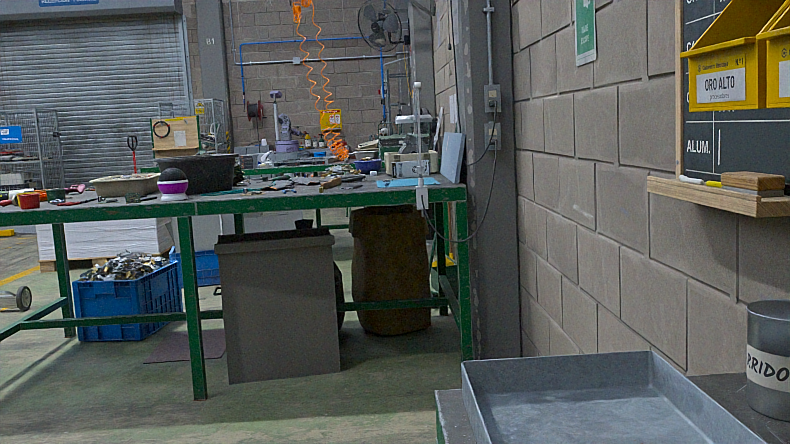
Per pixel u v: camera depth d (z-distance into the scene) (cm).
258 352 335.8
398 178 369.5
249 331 333.9
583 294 219.0
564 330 245.6
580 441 77.5
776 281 110.6
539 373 91.5
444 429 83.1
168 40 1132.0
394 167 370.8
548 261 263.2
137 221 652.4
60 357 392.6
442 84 631.7
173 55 1135.1
